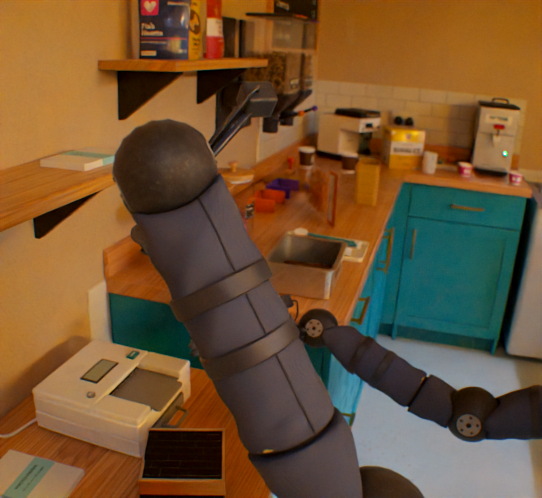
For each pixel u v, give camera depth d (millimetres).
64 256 1149
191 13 1319
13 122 941
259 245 1571
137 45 1297
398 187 2332
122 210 1353
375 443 2132
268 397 367
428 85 2978
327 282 1231
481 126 2678
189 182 368
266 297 378
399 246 2751
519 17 2723
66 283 1168
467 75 2900
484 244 2626
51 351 1143
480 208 2550
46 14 970
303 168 2593
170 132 367
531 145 2914
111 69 1149
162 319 1314
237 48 1922
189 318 371
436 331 2894
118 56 1228
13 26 895
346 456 374
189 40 1320
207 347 373
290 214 1873
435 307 2799
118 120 1274
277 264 1237
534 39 2736
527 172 2959
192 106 1647
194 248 361
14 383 1035
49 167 956
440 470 1983
